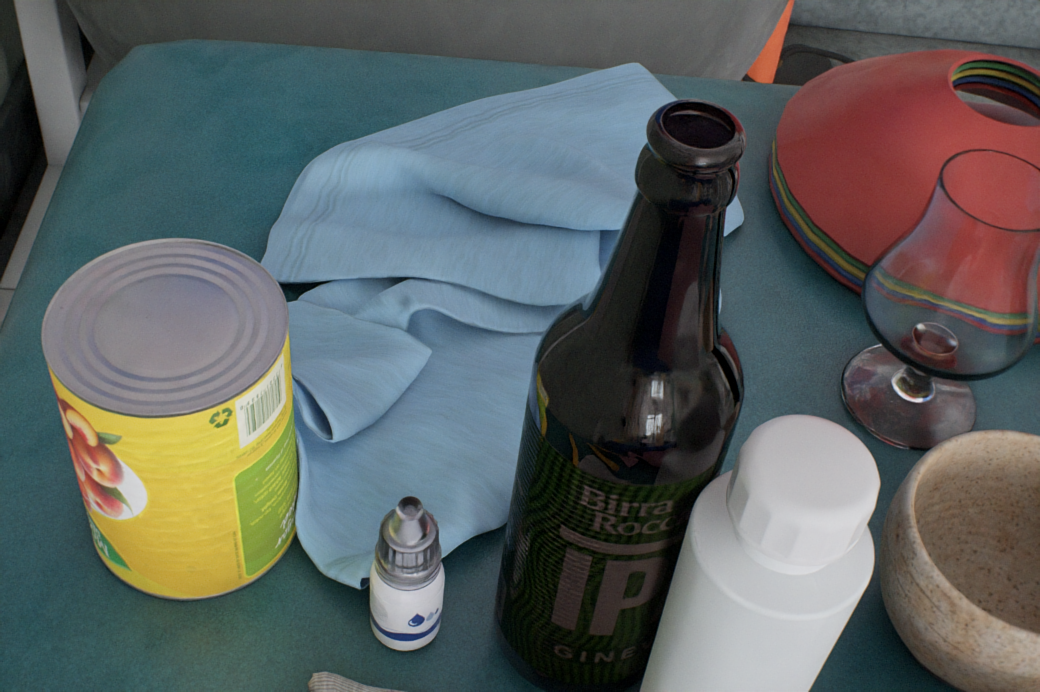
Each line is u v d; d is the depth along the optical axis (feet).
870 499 1.056
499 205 1.909
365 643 1.499
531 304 1.807
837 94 2.065
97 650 1.471
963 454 1.512
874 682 1.509
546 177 1.924
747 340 1.863
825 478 1.058
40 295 1.871
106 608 1.508
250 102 2.154
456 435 1.640
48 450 1.661
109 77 2.247
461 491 1.574
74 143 2.216
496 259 1.835
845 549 1.076
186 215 1.962
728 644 1.150
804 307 1.916
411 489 1.602
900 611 1.421
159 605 1.513
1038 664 1.327
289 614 1.517
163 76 2.201
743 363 1.833
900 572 1.404
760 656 1.145
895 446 1.748
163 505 1.383
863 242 1.901
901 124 1.936
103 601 1.514
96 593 1.521
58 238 1.955
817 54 5.080
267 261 1.859
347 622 1.516
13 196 4.300
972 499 1.567
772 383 1.811
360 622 1.517
